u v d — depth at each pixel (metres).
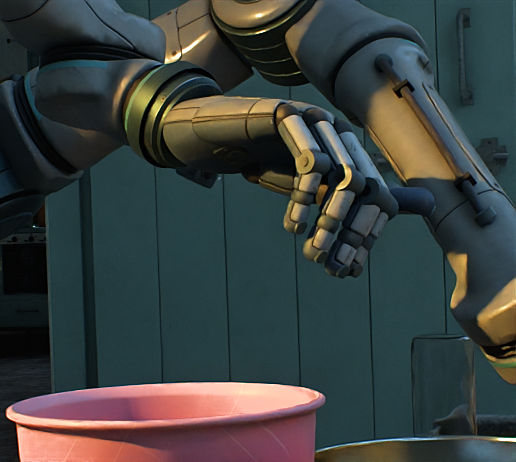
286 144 0.844
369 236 0.867
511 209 0.931
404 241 3.026
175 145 0.901
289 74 1.132
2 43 11.013
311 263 3.098
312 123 0.857
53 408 0.585
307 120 0.859
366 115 1.018
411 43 1.042
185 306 3.202
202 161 0.907
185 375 3.205
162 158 0.924
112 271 3.262
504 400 2.959
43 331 10.937
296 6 1.086
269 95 3.124
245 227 3.149
